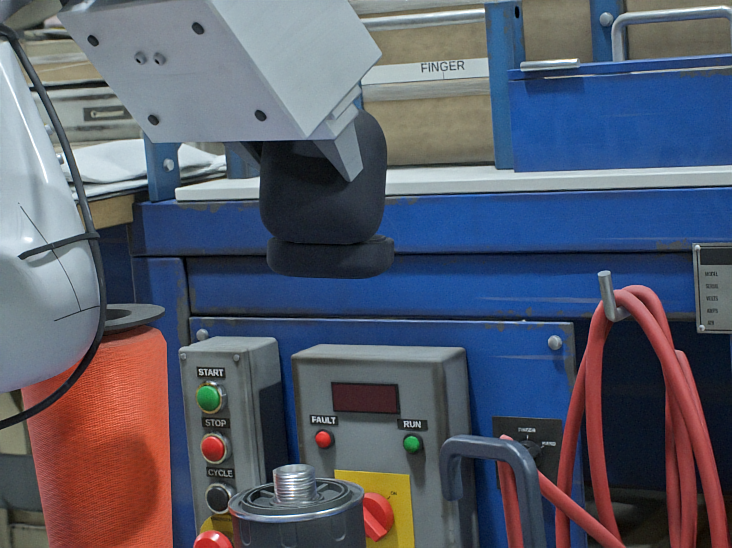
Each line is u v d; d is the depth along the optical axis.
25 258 0.900
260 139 0.771
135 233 1.555
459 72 1.499
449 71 1.504
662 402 1.950
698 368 1.922
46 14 2.742
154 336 1.016
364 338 1.451
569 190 1.338
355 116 0.780
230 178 1.578
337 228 0.813
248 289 1.509
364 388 1.398
